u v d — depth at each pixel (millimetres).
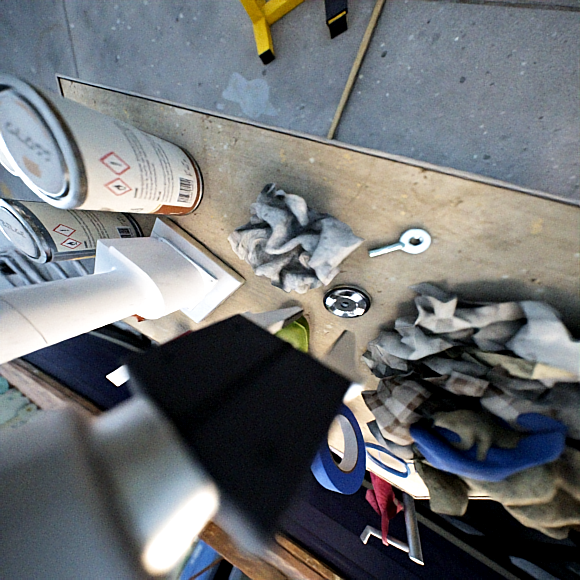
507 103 531
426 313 165
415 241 175
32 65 1107
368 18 556
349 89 625
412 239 175
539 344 134
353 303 215
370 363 241
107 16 827
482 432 148
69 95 250
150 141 178
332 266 163
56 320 168
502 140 566
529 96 513
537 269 152
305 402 76
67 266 2332
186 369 80
